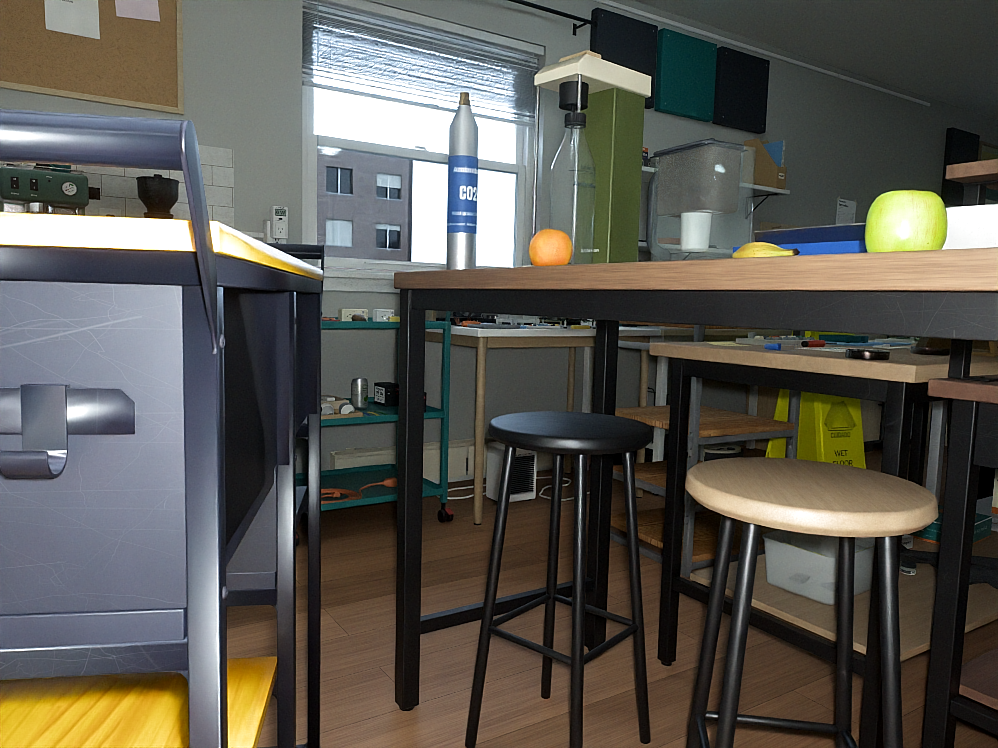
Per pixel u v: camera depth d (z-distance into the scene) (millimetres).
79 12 2532
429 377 3420
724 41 4233
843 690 1090
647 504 3231
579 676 1281
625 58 3799
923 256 622
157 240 427
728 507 899
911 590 1677
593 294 1007
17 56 2450
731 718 921
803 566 1814
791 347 1675
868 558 1885
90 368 433
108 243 423
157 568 451
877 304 676
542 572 2386
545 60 3596
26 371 428
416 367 1491
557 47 3626
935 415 2398
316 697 1267
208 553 452
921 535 2048
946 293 625
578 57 1448
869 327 683
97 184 2621
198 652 457
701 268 824
